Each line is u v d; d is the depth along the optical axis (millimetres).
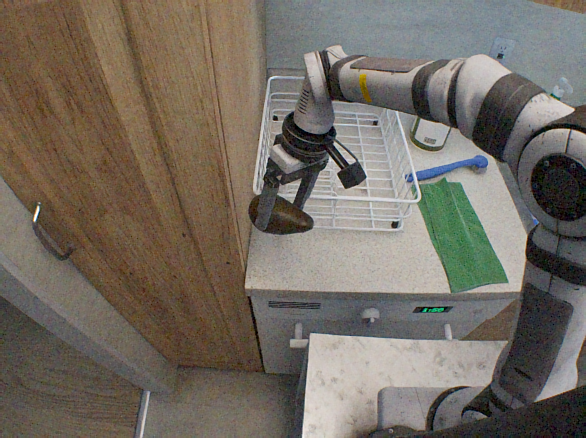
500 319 861
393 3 798
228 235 567
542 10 747
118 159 438
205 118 383
